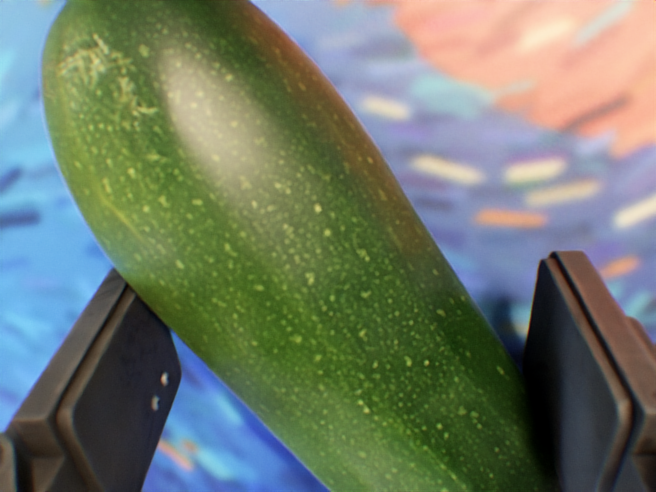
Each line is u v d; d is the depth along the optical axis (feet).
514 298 0.419
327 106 0.289
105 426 0.288
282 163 0.264
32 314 0.469
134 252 0.279
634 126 0.394
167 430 0.468
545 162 0.404
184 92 0.255
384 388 0.284
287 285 0.267
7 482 0.230
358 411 0.287
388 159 0.418
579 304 0.291
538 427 0.325
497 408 0.306
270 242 0.263
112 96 0.258
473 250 0.419
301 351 0.278
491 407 0.304
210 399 0.460
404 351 0.287
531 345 0.360
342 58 0.412
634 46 0.388
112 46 0.258
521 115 0.402
